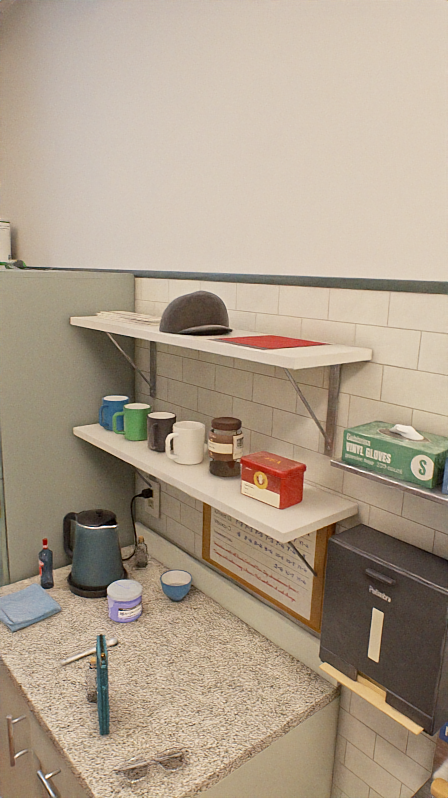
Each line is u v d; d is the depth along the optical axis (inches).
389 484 38.71
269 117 50.92
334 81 45.15
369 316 45.36
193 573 67.77
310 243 49.08
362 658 44.27
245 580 60.42
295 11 47.24
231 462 54.80
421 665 40.13
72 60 76.99
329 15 44.73
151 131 64.93
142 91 65.35
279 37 48.90
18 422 64.94
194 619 61.52
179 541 70.72
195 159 59.53
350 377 47.53
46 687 50.72
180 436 56.06
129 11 65.45
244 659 55.36
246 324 56.56
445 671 39.73
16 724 56.68
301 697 50.55
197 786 41.57
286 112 49.34
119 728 46.44
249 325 56.24
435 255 40.45
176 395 67.39
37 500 68.31
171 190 63.36
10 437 64.65
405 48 40.21
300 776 50.79
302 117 48.06
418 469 37.73
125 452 59.98
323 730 51.84
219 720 47.64
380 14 41.35
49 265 90.26
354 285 45.89
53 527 70.41
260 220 53.35
